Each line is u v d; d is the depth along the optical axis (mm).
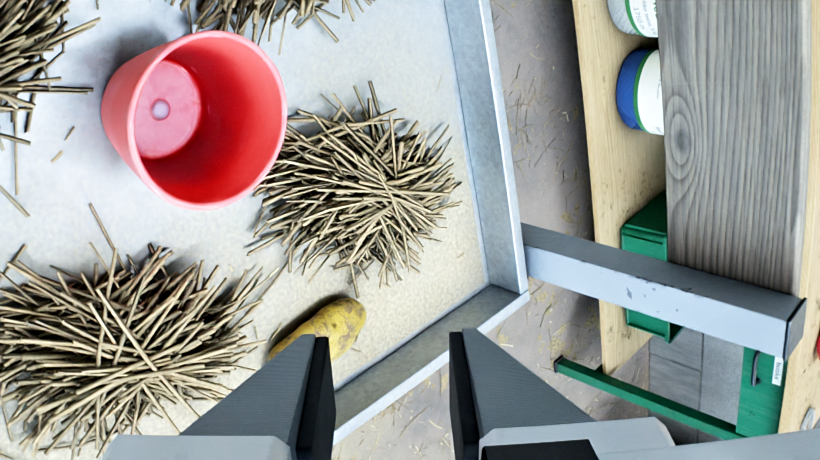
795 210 541
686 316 624
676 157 610
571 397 2538
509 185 695
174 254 521
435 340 703
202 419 83
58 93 429
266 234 573
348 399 644
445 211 707
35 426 457
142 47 471
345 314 610
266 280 572
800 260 568
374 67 611
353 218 582
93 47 447
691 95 572
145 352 465
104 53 453
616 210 2106
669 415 2085
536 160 2097
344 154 556
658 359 2873
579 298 2422
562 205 2234
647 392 2161
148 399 489
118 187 481
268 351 598
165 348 477
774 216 558
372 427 1870
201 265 509
